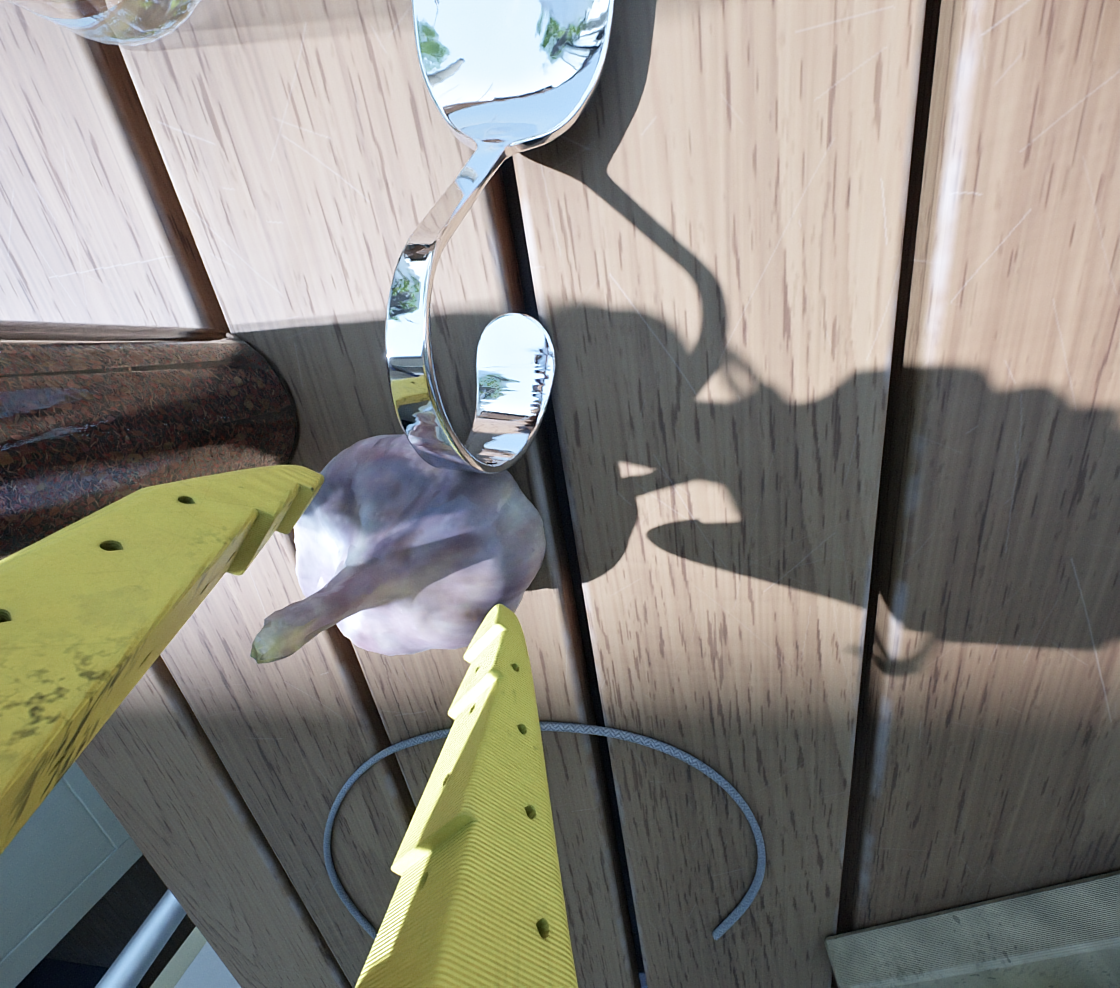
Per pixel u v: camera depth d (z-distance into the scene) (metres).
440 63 0.077
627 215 0.087
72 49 0.091
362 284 0.100
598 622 0.124
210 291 0.112
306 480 0.067
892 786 0.129
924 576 0.105
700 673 0.125
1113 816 0.122
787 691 0.123
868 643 0.126
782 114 0.078
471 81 0.079
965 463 0.095
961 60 0.074
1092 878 0.129
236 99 0.090
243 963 0.238
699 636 0.120
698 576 0.114
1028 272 0.081
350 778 0.162
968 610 0.106
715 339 0.093
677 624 0.120
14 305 0.114
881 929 0.149
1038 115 0.074
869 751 0.131
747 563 0.110
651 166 0.084
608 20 0.071
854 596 0.109
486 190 0.090
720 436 0.100
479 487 0.084
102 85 0.093
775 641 0.117
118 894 1.894
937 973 0.134
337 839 0.182
